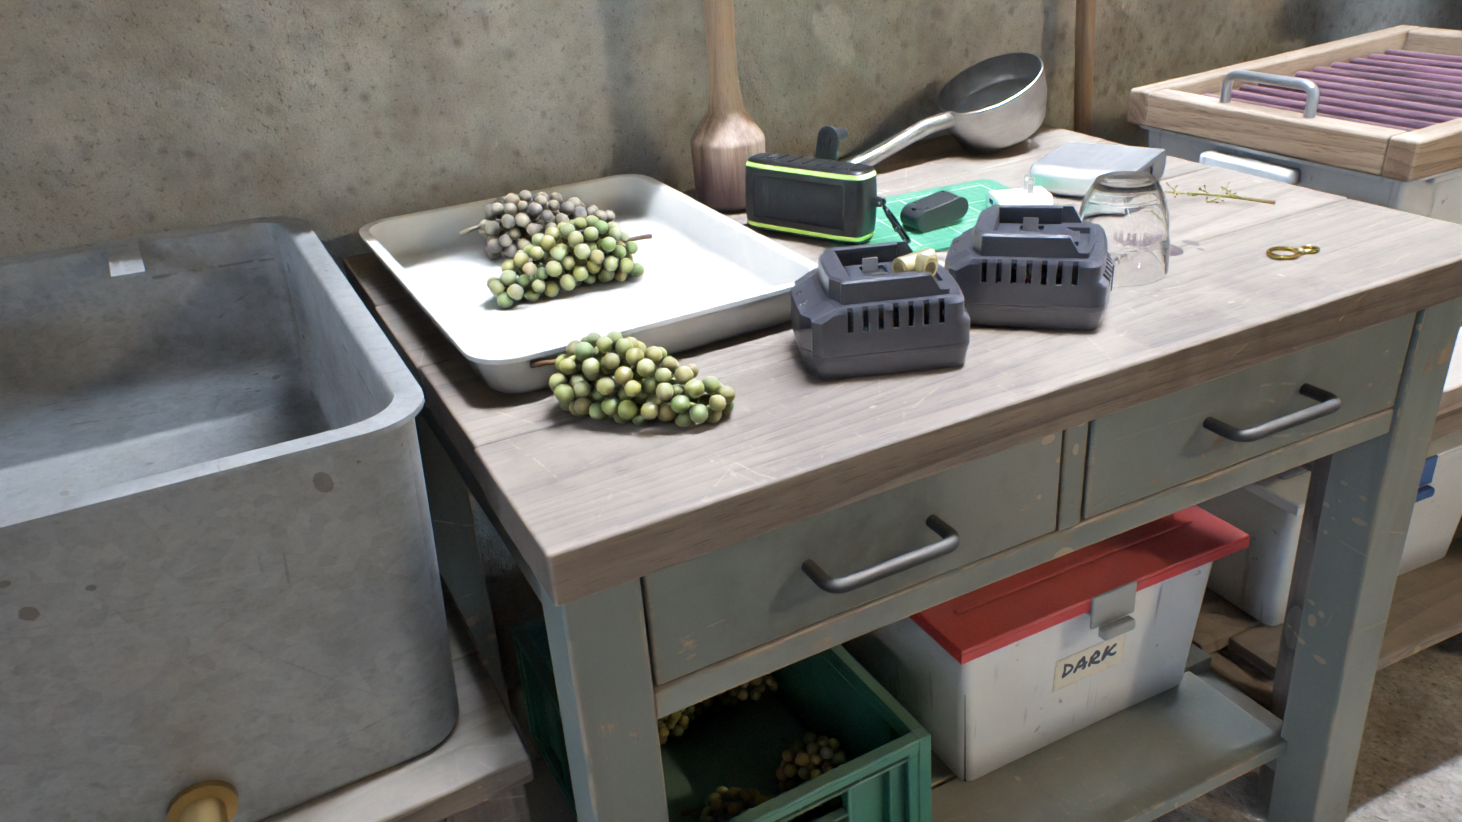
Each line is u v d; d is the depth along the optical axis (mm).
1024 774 1307
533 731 1378
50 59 1031
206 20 1070
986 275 915
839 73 1398
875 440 781
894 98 1449
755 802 1184
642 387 808
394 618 781
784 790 1257
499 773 830
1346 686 1259
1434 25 1874
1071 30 1541
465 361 939
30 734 698
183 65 1075
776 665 851
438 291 1075
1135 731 1359
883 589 874
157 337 1095
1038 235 901
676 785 1301
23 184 1056
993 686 1235
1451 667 1731
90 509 649
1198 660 1462
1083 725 1357
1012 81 1428
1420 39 1597
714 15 1175
